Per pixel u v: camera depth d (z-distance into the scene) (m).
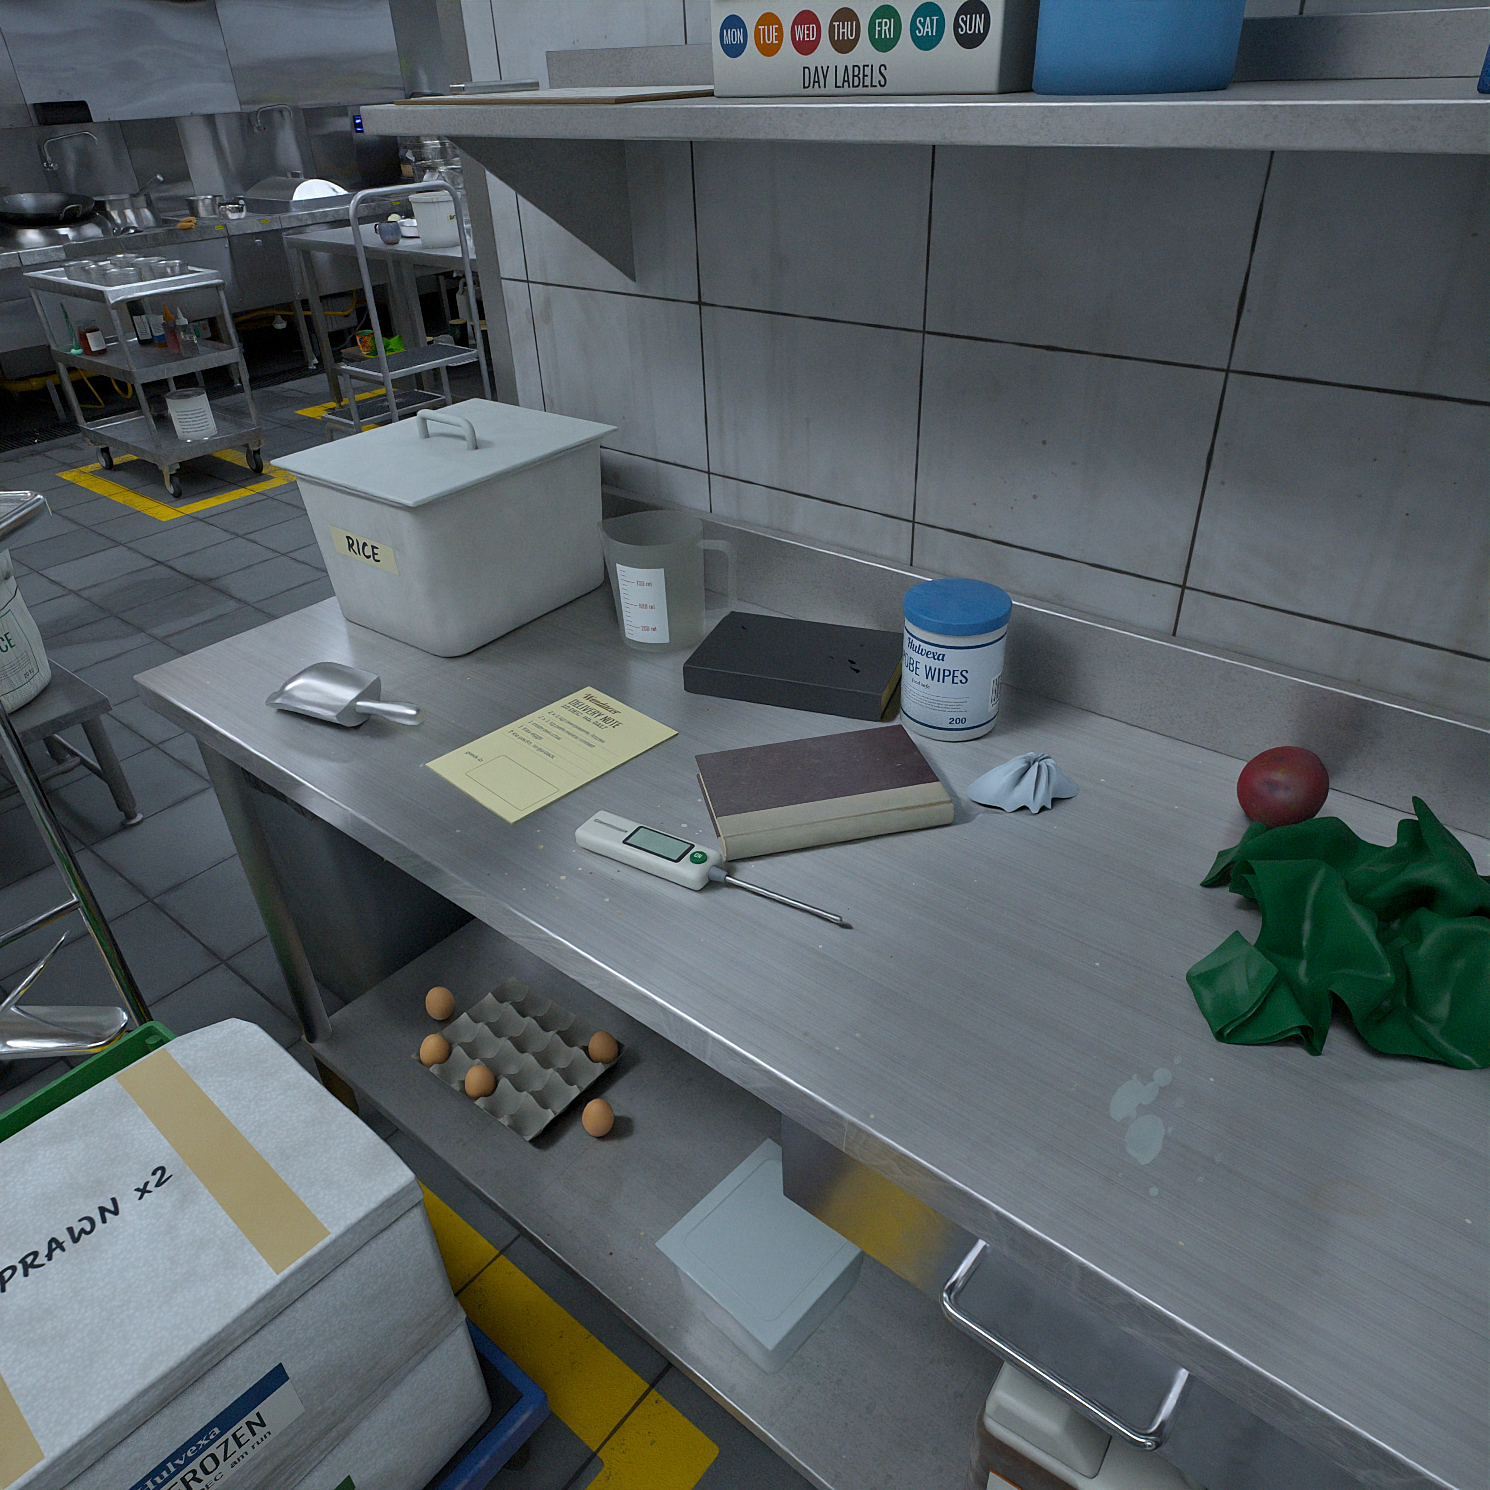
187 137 5.999
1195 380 0.940
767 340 1.211
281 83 6.390
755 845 0.935
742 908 0.890
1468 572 0.872
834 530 1.270
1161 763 1.046
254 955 2.103
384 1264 0.967
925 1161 0.683
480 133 0.983
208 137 6.080
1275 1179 0.663
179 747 2.763
